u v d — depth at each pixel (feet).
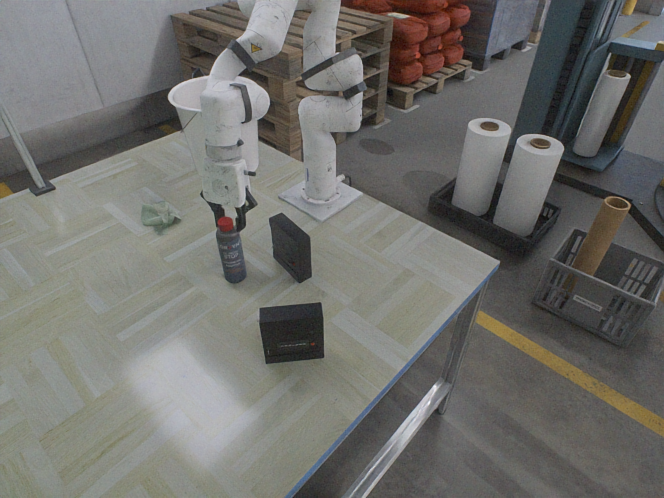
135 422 2.736
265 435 2.673
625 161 9.609
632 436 5.221
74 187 4.713
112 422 2.737
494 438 5.190
